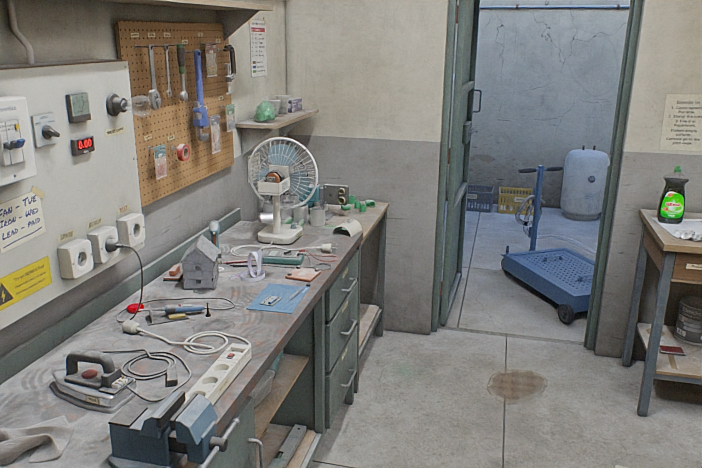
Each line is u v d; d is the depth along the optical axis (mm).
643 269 3253
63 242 1646
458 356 3512
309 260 2401
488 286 4485
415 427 2878
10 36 1559
